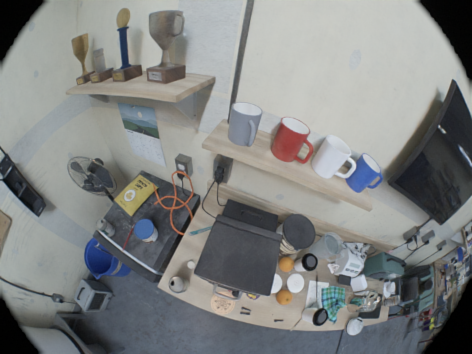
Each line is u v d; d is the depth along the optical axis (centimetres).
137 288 106.3
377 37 13.8
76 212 75.3
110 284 99.5
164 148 71.7
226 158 59.5
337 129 37.5
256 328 98.7
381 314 37.2
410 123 22.6
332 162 33.2
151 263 60.4
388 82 20.3
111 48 35.6
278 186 64.0
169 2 22.0
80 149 69.3
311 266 52.4
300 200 65.4
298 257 64.6
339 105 32.4
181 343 80.2
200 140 60.2
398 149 30.2
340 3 12.3
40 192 42.0
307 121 40.0
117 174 114.2
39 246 38.1
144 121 61.0
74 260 71.8
